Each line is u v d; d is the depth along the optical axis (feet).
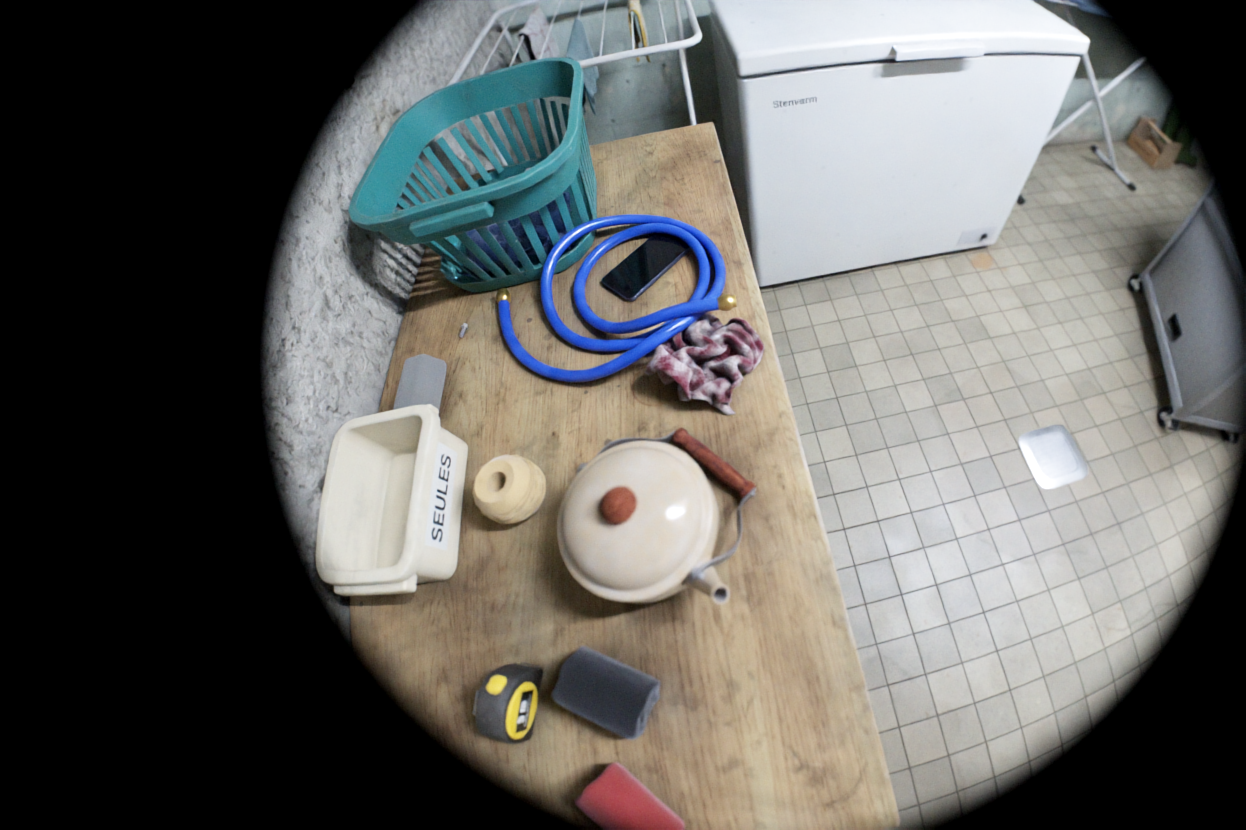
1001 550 3.714
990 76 3.481
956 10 3.417
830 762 1.153
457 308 2.178
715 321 1.963
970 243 5.373
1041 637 3.308
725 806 1.099
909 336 4.960
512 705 1.108
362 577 1.207
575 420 1.800
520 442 1.761
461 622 1.399
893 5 3.481
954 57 3.323
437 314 2.168
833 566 1.461
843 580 3.690
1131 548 3.591
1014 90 3.626
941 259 5.551
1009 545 3.730
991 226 5.170
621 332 1.905
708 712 1.245
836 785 1.117
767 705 1.249
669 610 1.410
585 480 1.272
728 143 5.006
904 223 4.860
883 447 4.295
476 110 2.374
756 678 1.291
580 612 1.415
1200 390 3.642
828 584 1.427
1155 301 4.571
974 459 4.171
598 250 2.248
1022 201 5.997
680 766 1.165
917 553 3.762
